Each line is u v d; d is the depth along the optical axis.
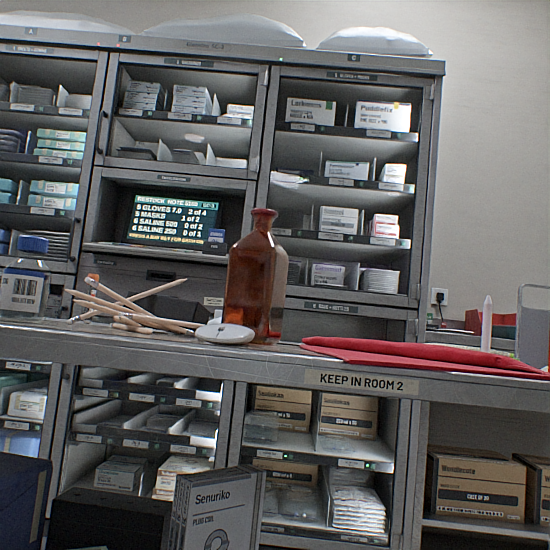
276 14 2.828
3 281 0.564
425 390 0.487
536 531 1.970
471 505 2.053
